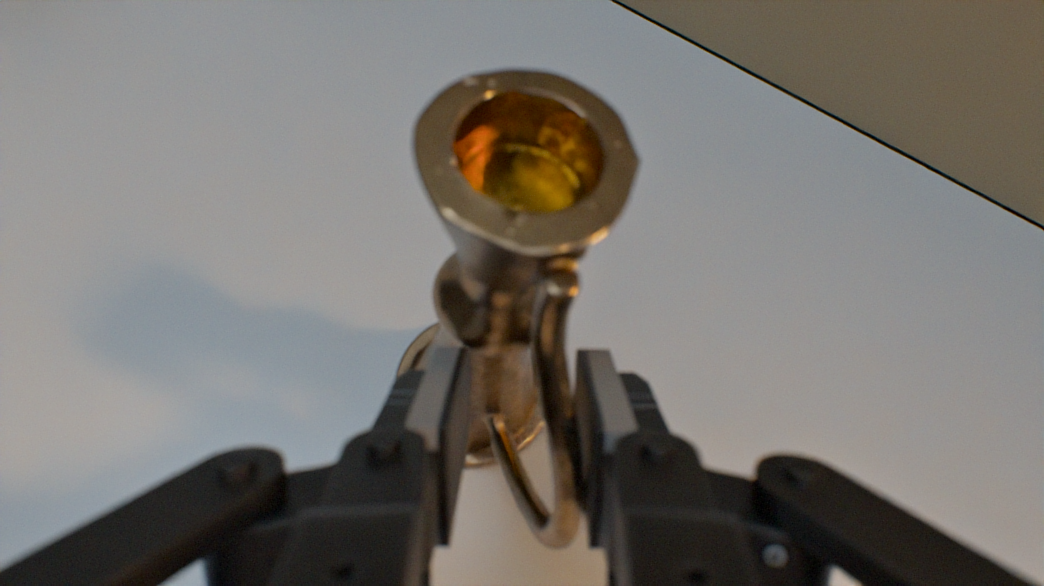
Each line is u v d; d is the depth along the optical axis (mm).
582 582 177
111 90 228
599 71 272
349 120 239
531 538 180
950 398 224
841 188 263
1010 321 245
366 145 235
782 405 212
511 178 103
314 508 80
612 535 88
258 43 249
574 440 102
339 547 58
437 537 98
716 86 280
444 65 259
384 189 227
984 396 227
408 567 56
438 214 85
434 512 92
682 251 235
